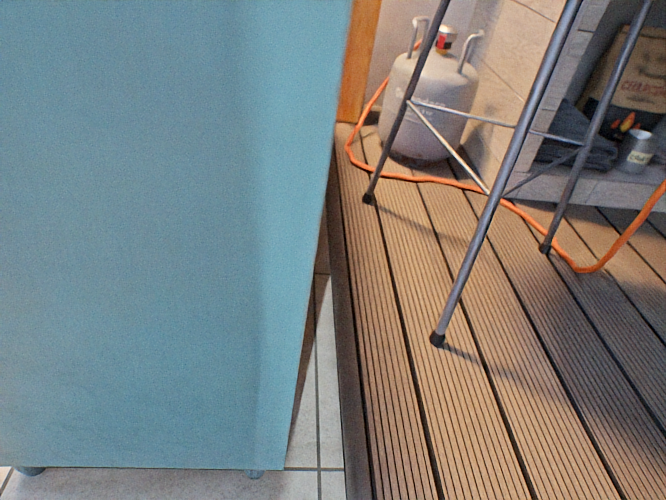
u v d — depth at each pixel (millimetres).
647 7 797
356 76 1602
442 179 1431
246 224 316
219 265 341
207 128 268
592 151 1408
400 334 914
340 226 1182
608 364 922
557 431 782
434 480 709
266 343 406
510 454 739
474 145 1581
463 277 815
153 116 261
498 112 1415
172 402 465
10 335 385
